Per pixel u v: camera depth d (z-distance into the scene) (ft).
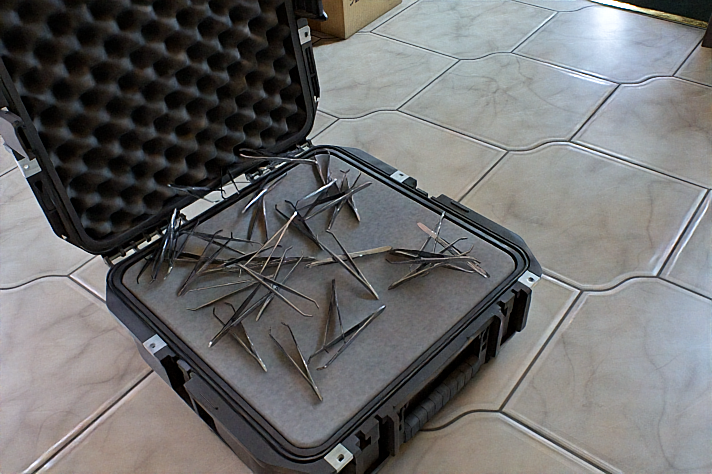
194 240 3.088
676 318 3.120
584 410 2.786
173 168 3.099
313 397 2.438
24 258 3.615
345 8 5.152
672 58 4.877
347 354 2.573
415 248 2.984
